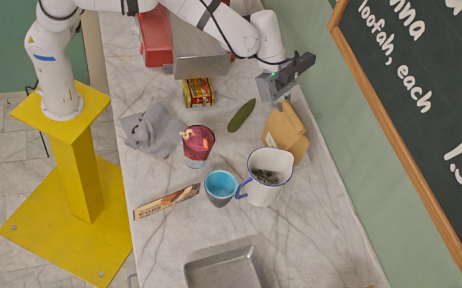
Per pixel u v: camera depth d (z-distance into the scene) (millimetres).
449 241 798
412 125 867
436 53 781
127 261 1878
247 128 1350
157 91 1372
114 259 1861
